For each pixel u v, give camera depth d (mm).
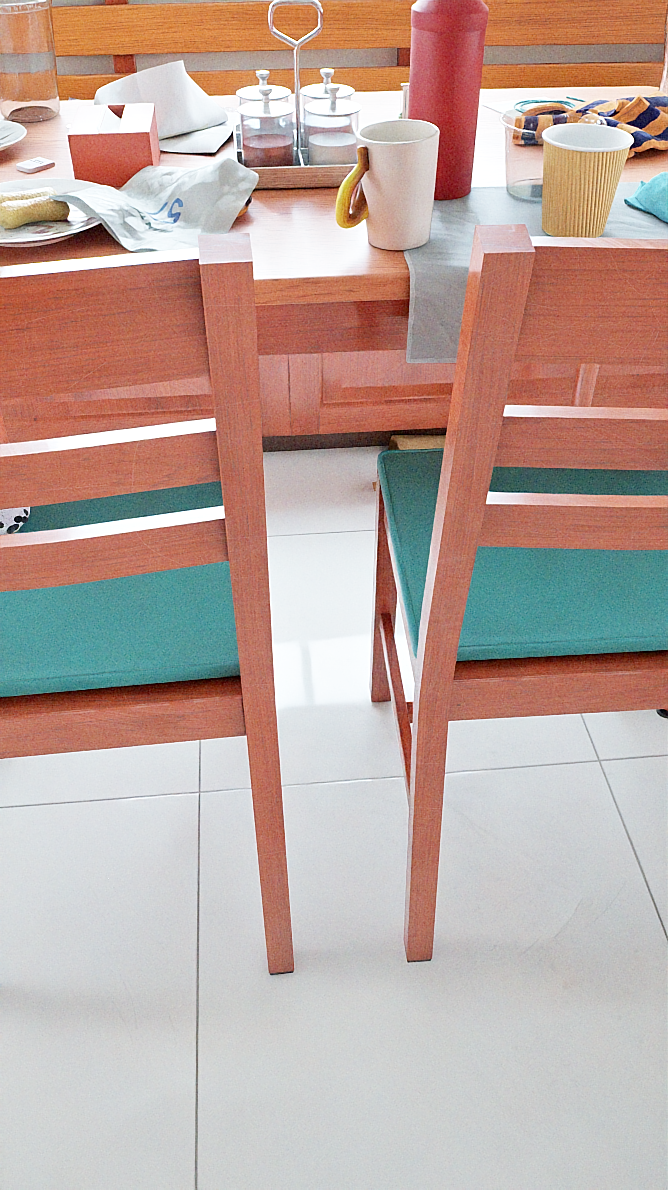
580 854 1288
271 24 1040
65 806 1349
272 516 1869
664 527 768
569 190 932
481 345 622
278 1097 1052
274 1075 1070
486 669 960
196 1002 1135
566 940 1193
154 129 1135
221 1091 1057
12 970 1163
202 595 996
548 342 625
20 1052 1088
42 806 1348
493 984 1150
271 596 1689
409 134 935
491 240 577
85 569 744
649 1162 1000
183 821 1329
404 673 1546
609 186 932
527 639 958
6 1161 1002
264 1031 1107
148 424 1913
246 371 621
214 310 582
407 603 1000
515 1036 1103
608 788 1372
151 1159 1004
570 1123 1030
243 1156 1006
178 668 927
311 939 1195
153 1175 992
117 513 1120
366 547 1795
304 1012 1125
